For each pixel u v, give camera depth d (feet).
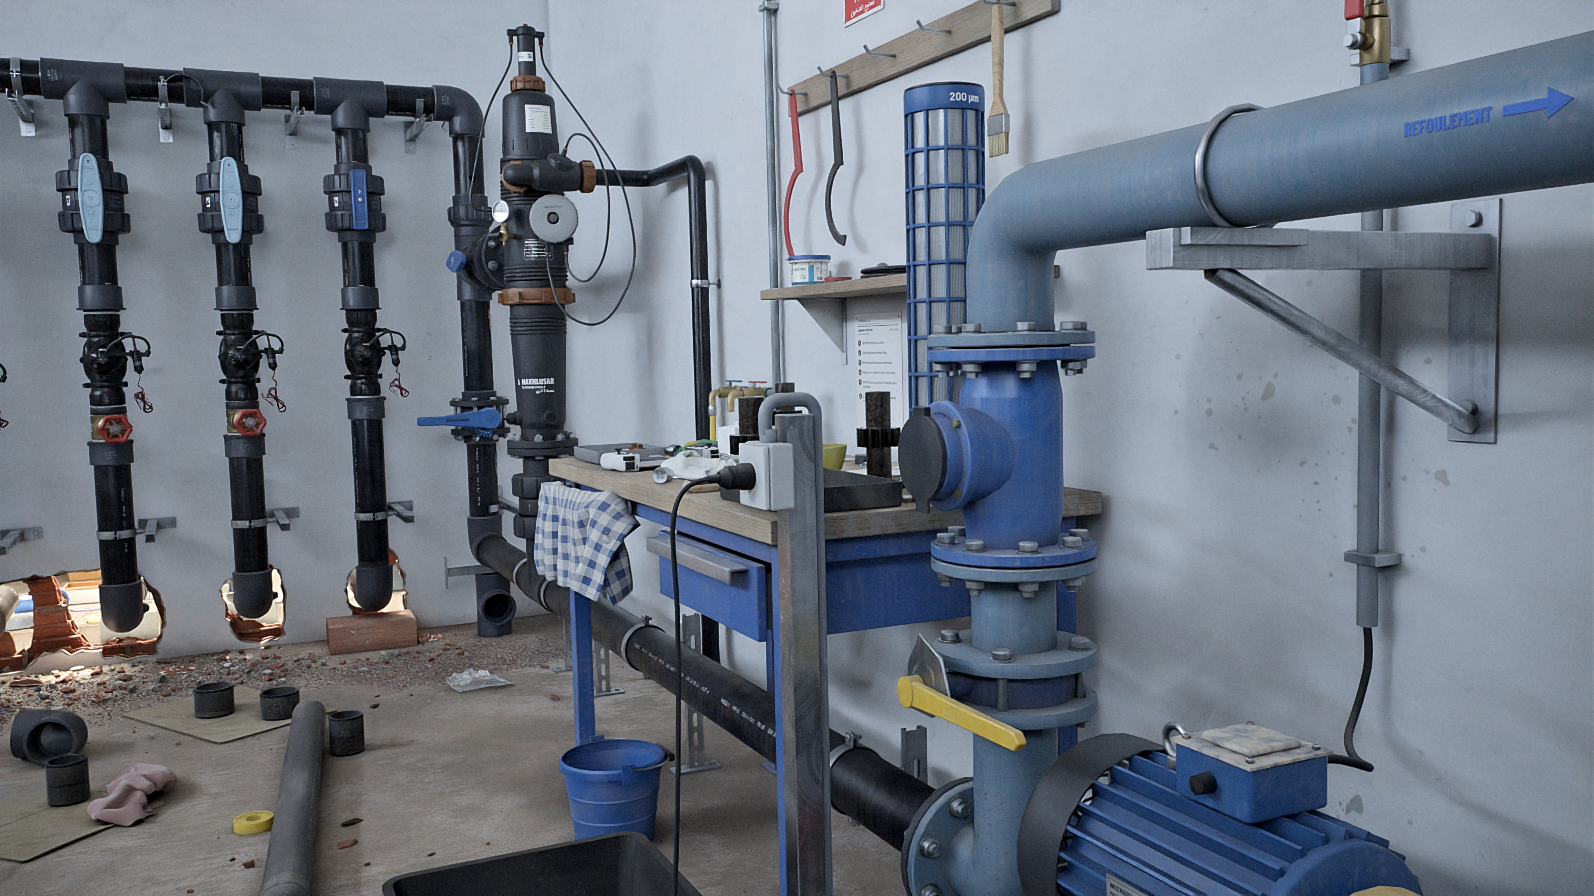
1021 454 5.391
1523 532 4.819
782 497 5.538
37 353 14.467
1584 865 4.690
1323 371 5.610
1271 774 4.232
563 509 8.740
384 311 16.011
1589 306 4.551
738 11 11.115
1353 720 5.334
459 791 10.319
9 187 14.261
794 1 10.115
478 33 16.293
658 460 8.744
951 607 6.840
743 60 11.078
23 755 11.413
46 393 14.527
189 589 15.270
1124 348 6.783
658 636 10.050
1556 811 4.771
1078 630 7.276
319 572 15.876
